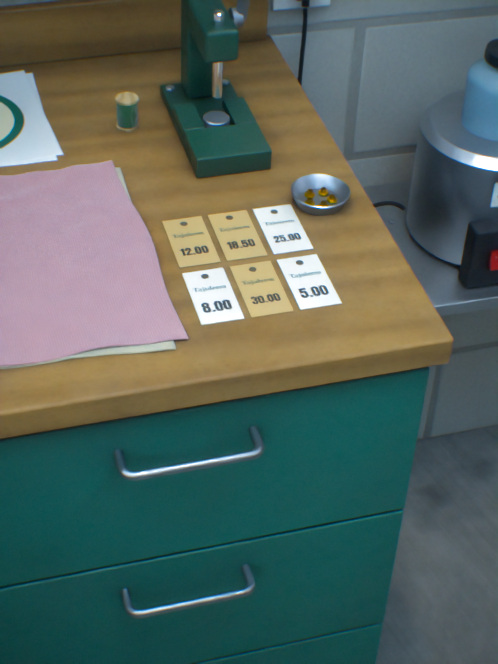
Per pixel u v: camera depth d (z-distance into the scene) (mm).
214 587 1425
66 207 1379
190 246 1336
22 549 1291
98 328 1228
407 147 1912
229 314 1254
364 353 1220
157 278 1289
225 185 1428
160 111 1545
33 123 1512
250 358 1207
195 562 1385
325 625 1540
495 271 1740
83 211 1374
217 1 1450
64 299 1259
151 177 1434
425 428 2366
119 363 1194
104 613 1400
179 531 1342
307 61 1761
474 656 2019
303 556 1433
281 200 1409
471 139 1691
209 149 1434
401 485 1397
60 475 1234
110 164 1442
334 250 1343
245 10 1438
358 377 1238
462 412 2363
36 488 1237
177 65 1633
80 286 1275
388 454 1354
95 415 1172
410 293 1292
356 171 1914
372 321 1256
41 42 1605
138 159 1462
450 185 1701
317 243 1351
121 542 1327
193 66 1509
